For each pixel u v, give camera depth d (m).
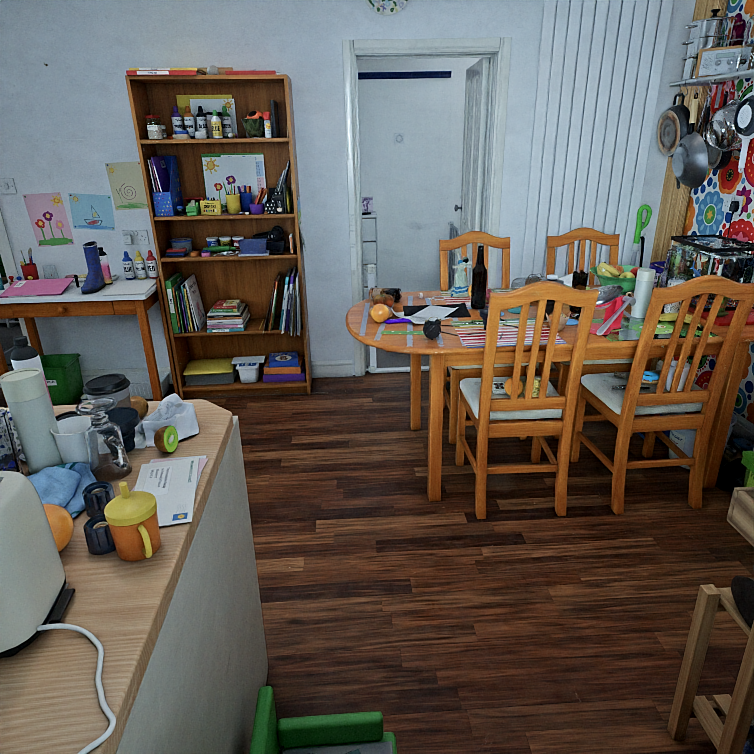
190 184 3.412
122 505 0.899
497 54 3.272
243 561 1.471
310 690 1.731
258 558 2.267
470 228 4.027
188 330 3.500
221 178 3.393
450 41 3.216
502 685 1.735
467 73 4.045
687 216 3.447
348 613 2.000
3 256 3.502
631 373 2.278
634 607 2.006
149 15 3.100
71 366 3.584
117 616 0.814
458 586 2.108
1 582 0.720
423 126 4.960
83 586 0.869
